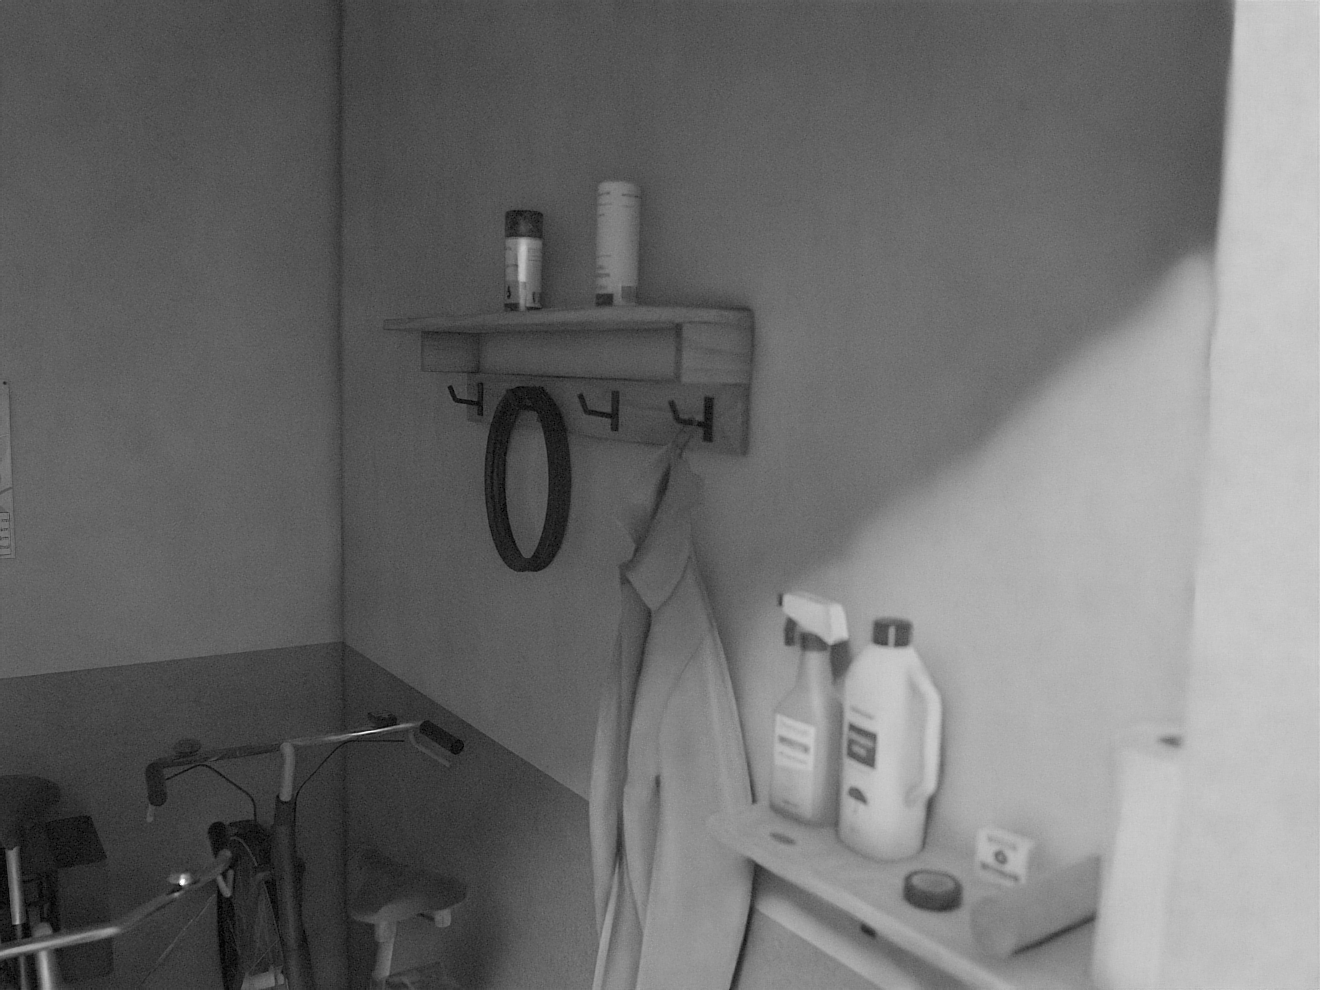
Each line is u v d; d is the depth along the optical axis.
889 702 1.227
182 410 2.809
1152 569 1.081
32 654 2.678
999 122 1.205
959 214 1.257
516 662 2.224
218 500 2.884
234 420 2.883
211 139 2.771
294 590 3.021
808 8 1.444
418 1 2.486
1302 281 0.659
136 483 2.768
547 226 2.041
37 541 2.657
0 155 2.520
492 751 2.336
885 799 1.240
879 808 1.245
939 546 1.306
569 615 2.039
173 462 2.811
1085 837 1.156
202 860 2.961
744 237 1.576
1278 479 0.677
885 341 1.362
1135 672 1.101
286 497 2.981
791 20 1.472
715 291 1.637
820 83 1.433
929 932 1.093
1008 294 1.207
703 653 1.571
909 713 1.233
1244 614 0.699
